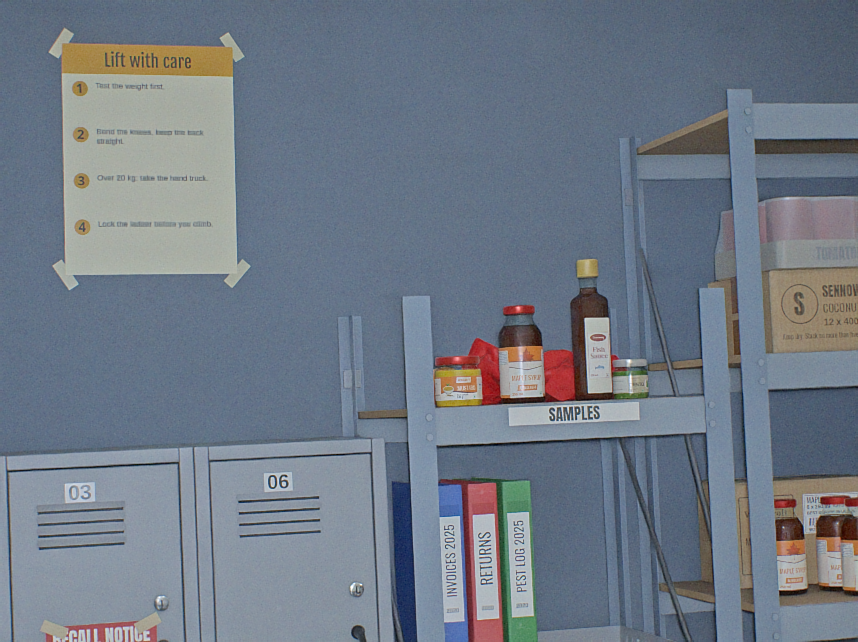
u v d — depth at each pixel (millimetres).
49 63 2923
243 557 2510
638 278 3137
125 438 2916
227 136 2988
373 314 3033
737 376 3169
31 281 2894
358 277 3031
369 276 3036
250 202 2992
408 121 3070
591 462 3115
